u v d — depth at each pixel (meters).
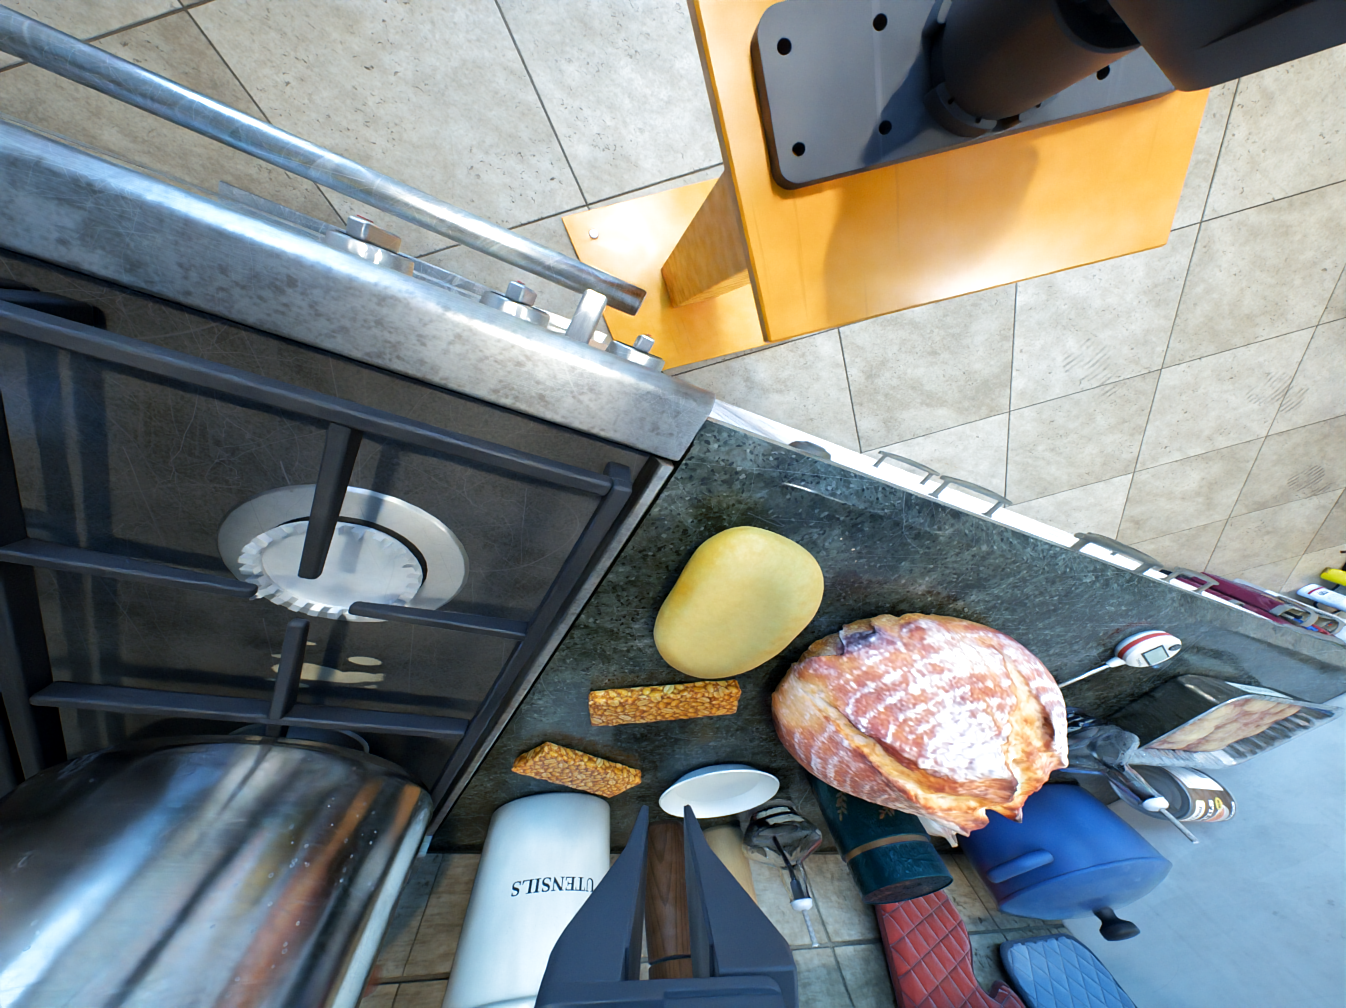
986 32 0.152
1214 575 1.660
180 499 0.213
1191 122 0.209
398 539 0.242
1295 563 1.863
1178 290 1.102
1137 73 0.188
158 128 0.718
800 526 0.265
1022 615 0.348
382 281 0.163
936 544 0.289
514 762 0.363
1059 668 0.403
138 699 0.234
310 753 0.255
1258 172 0.970
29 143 0.133
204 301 0.157
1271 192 0.997
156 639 0.260
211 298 0.157
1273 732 0.481
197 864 0.197
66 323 0.139
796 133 0.185
